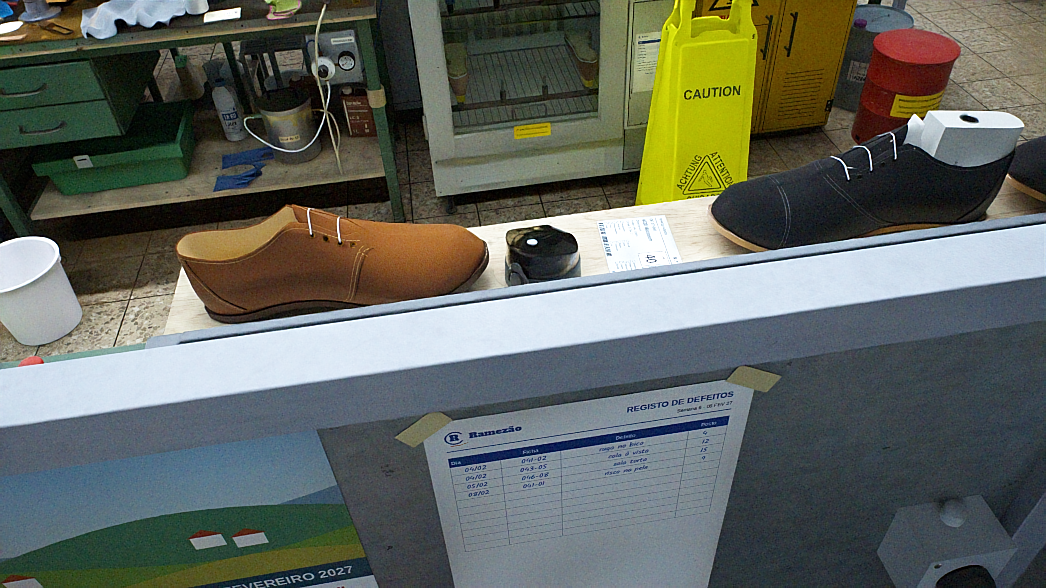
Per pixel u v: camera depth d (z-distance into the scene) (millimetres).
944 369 504
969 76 3541
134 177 2799
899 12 3277
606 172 2927
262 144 3005
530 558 583
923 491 607
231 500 482
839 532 631
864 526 630
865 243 702
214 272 702
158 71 4027
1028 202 816
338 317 665
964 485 610
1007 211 806
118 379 404
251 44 3261
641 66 2616
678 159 2341
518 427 476
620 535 581
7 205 2620
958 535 598
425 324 423
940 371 505
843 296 422
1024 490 624
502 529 551
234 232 738
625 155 2888
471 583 595
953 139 729
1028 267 432
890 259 443
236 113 2969
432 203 3013
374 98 2553
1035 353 507
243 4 2389
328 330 423
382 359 405
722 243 791
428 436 469
